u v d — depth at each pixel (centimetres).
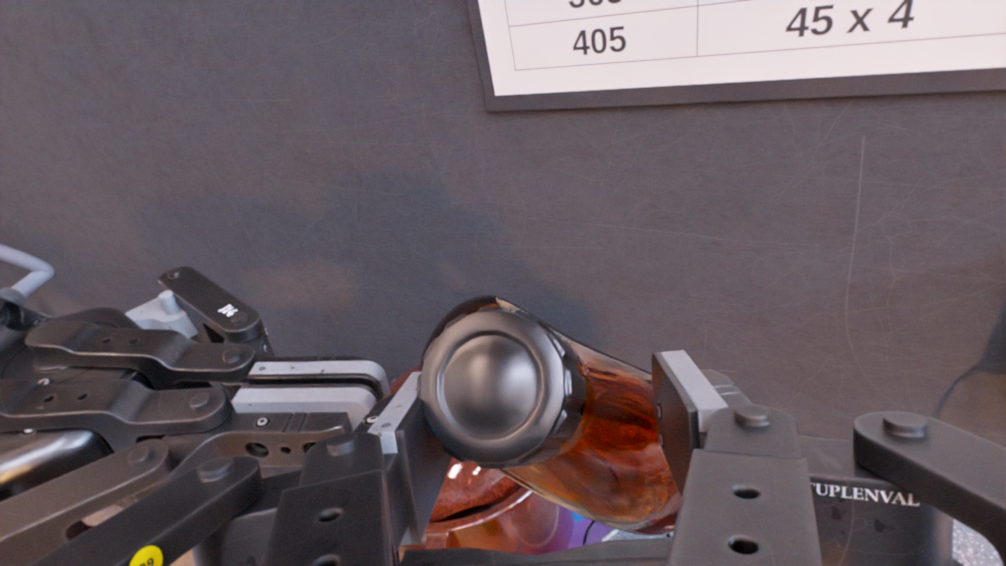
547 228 56.3
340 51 53.7
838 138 41.5
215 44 59.2
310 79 57.0
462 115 52.6
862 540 7.7
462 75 50.3
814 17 37.5
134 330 17.2
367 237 67.3
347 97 56.5
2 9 68.9
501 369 10.8
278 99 60.2
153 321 20.0
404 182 60.1
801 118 41.7
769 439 7.9
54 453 14.5
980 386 48.3
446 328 11.6
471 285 65.2
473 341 11.3
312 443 15.3
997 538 6.0
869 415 8.3
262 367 16.3
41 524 12.4
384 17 49.9
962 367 48.0
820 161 42.9
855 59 37.9
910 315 47.1
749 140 44.0
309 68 56.3
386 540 5.7
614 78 44.8
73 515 12.7
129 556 6.8
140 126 71.7
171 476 13.9
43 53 70.7
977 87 36.3
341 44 53.2
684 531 5.3
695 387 10.3
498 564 6.1
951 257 43.2
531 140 51.3
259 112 62.3
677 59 42.2
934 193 41.1
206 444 14.7
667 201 49.6
